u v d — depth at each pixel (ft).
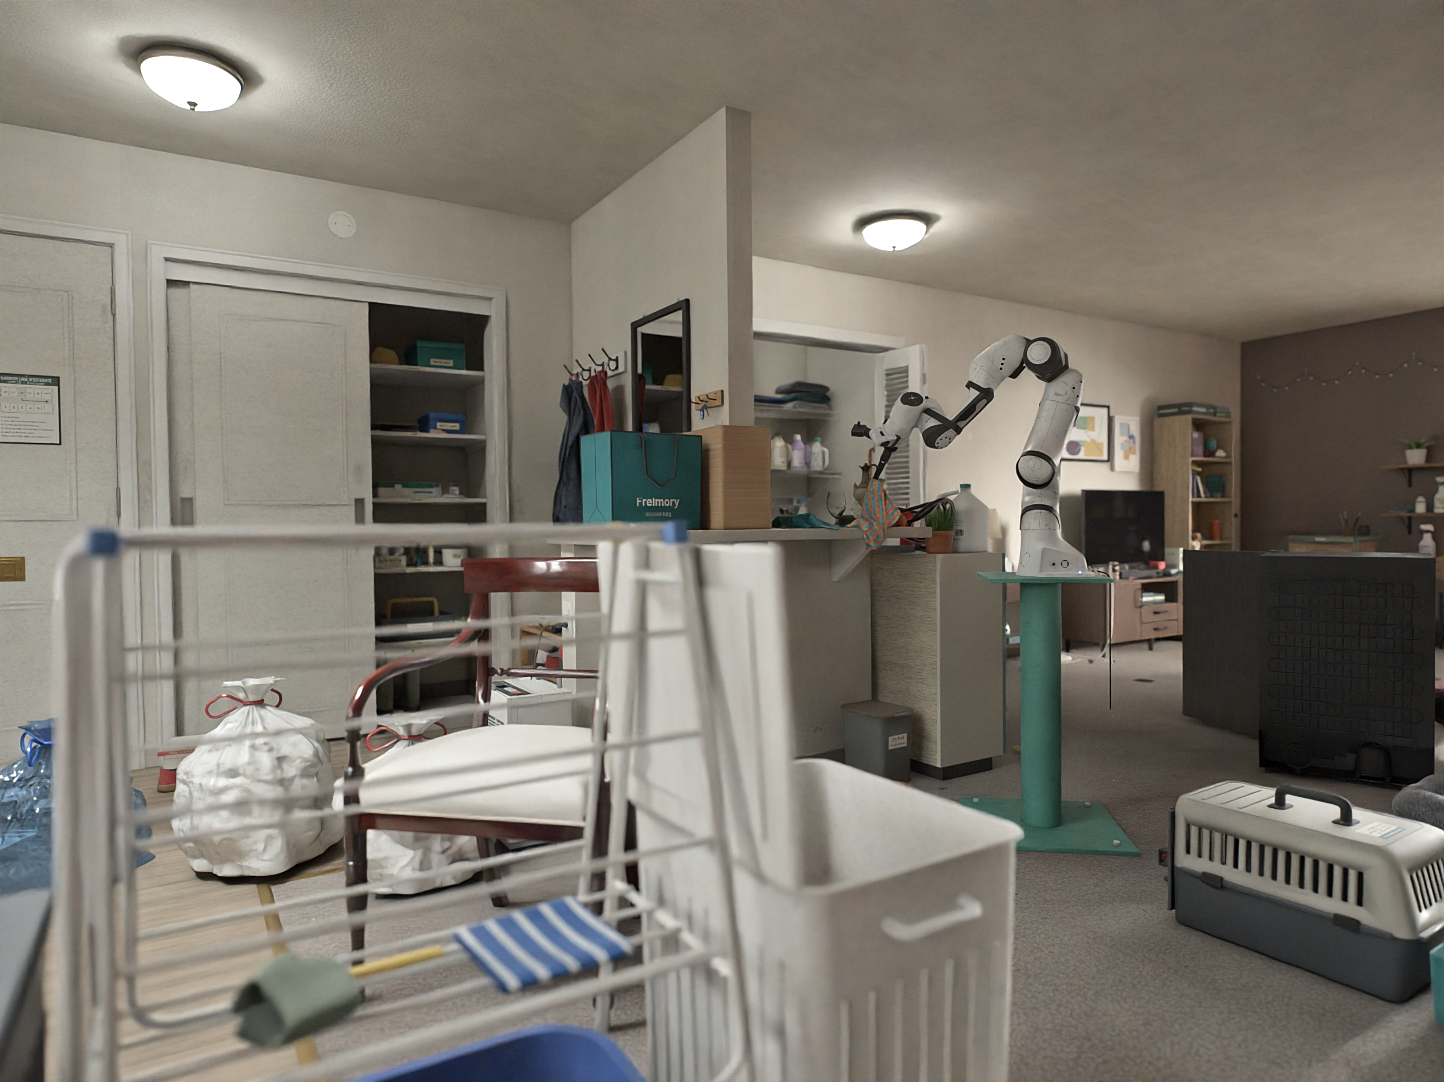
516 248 14.075
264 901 7.344
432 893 7.498
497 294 13.872
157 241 11.572
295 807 7.972
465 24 8.734
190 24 8.680
